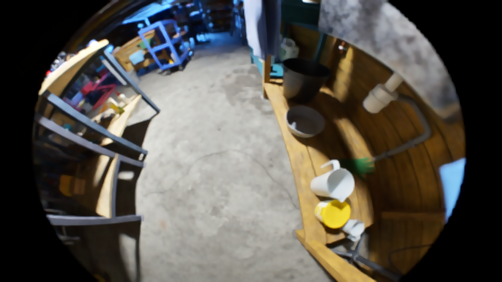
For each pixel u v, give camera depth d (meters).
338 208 0.319
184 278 0.348
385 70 0.271
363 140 0.523
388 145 0.379
